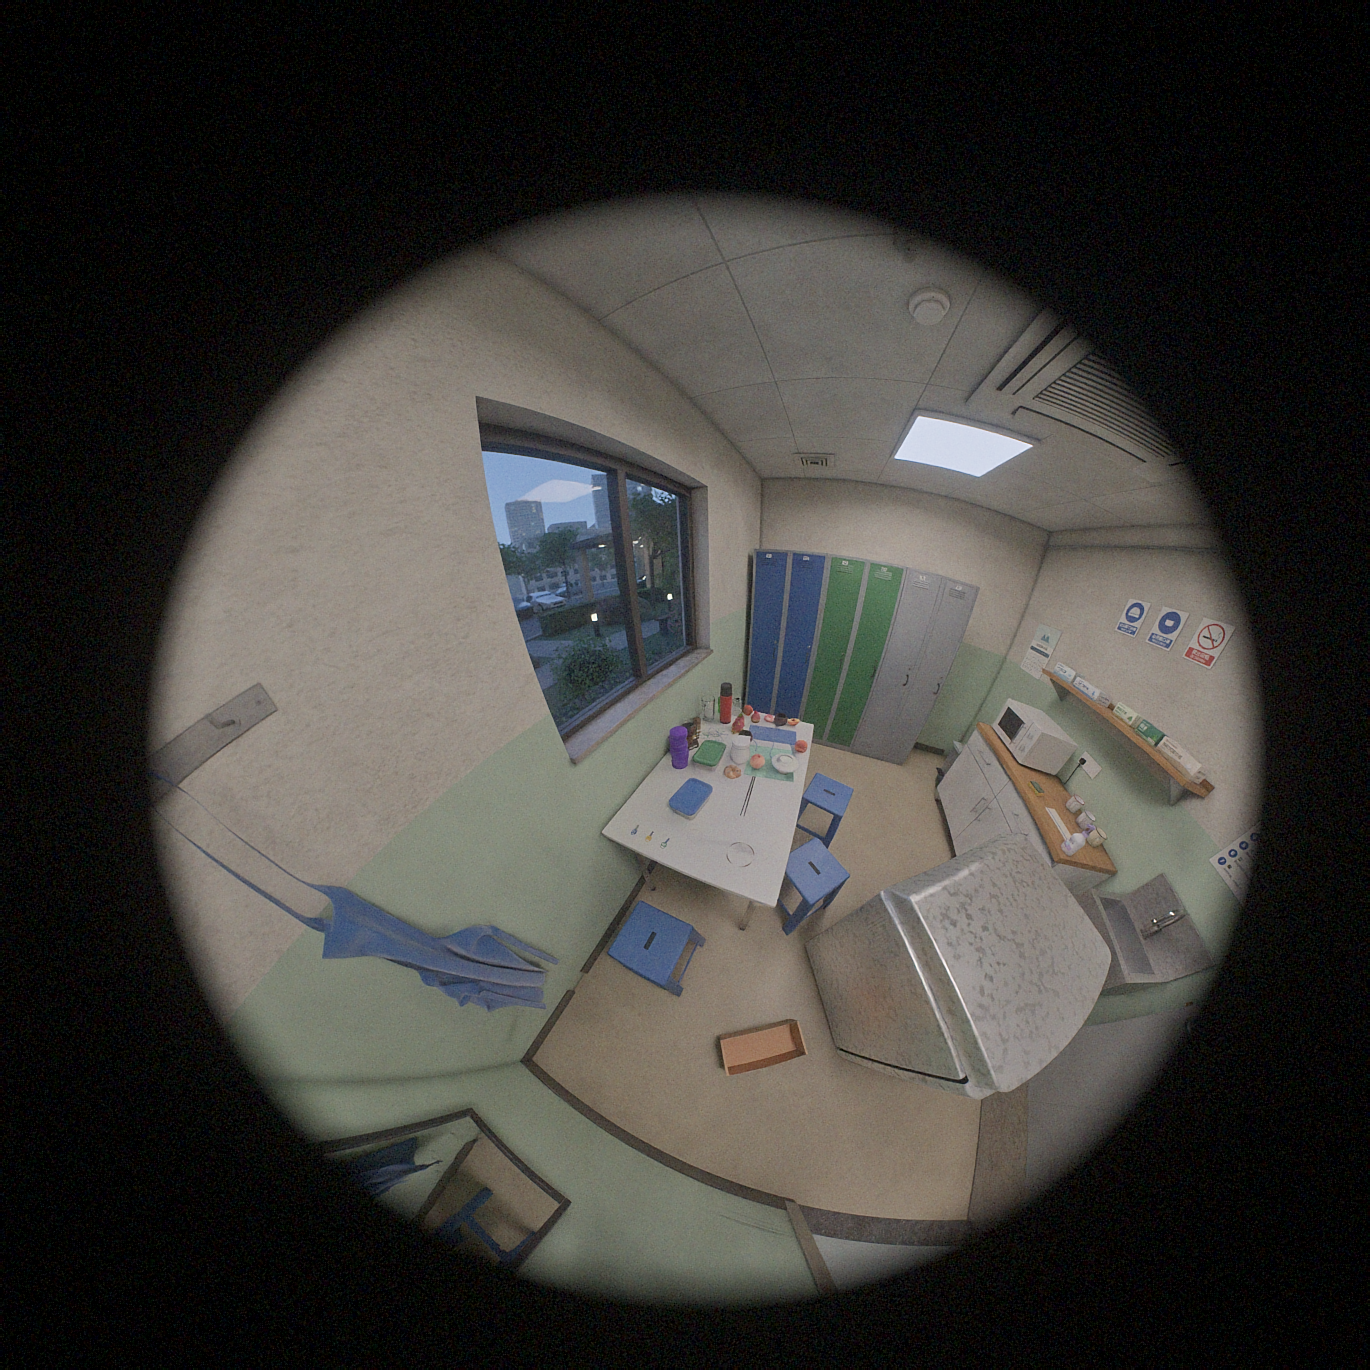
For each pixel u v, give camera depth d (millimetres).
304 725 159
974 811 1282
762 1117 537
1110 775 536
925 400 369
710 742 1366
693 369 441
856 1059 577
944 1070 252
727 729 1577
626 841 977
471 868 502
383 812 301
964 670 1831
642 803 1133
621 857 1222
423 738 367
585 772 868
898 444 707
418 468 178
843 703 2219
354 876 238
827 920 1283
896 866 1493
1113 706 533
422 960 295
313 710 170
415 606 288
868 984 620
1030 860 509
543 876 753
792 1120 511
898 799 1965
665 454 683
